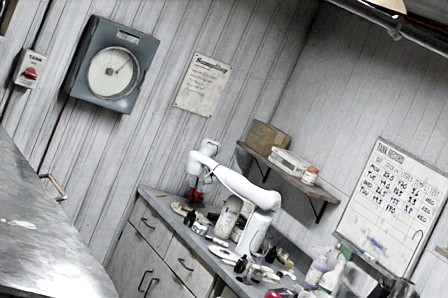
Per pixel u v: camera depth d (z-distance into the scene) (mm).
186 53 4670
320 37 4834
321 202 4445
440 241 3710
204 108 4808
